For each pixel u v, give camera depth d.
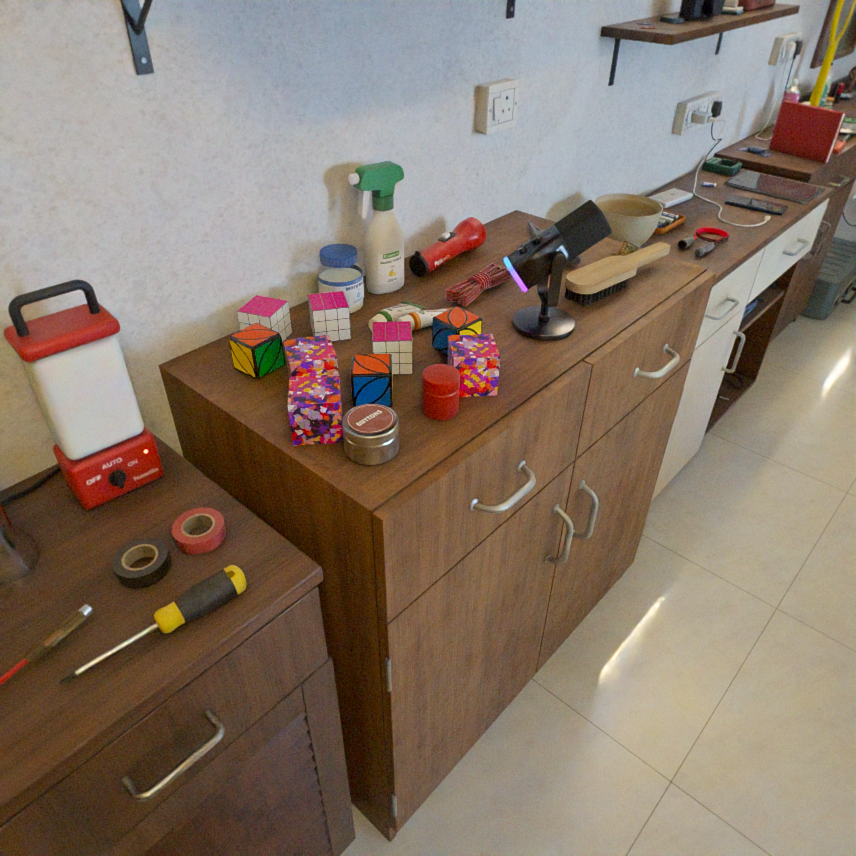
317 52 0.998
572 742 1.490
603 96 1.625
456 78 1.234
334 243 1.179
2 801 0.600
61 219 0.830
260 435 0.886
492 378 0.945
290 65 0.974
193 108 0.895
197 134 0.914
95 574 0.803
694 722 1.529
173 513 0.884
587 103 1.587
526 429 0.955
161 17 0.820
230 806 0.900
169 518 0.876
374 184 1.093
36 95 0.757
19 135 0.761
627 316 1.153
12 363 0.858
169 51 0.843
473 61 1.248
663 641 1.697
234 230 1.019
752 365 2.459
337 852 1.239
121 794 0.714
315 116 1.042
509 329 1.114
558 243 1.014
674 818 1.368
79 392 0.804
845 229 3.889
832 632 1.723
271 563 0.819
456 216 1.399
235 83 0.924
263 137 0.990
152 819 0.773
